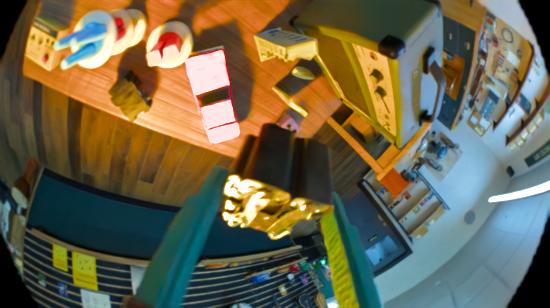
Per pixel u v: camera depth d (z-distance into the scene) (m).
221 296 1.247
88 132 0.819
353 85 0.365
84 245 0.670
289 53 0.255
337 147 2.285
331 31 0.225
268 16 0.317
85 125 0.777
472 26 0.525
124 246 0.998
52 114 0.532
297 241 4.836
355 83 0.345
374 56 0.204
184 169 1.478
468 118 1.929
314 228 5.141
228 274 1.518
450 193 2.152
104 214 1.036
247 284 1.545
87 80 0.216
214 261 1.420
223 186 0.105
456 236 1.735
